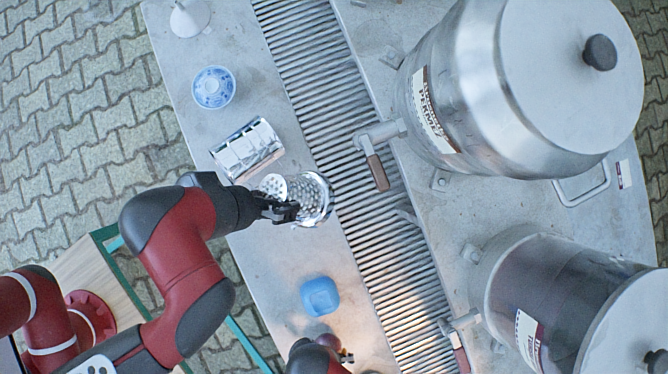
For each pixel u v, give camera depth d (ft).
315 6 3.474
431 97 1.769
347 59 3.460
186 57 3.430
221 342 6.270
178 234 1.634
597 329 1.384
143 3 3.339
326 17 3.492
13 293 1.917
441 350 3.760
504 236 2.596
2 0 5.374
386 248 3.628
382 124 2.395
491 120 1.434
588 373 1.392
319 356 2.422
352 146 3.610
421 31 2.543
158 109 5.893
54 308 2.444
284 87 3.445
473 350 2.763
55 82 5.665
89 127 5.802
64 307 2.582
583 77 1.250
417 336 3.743
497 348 2.701
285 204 2.402
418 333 3.724
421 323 3.722
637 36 6.445
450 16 1.575
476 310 2.551
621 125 1.306
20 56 5.535
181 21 3.254
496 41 1.319
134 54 5.770
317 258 3.679
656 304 1.379
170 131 5.931
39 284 2.307
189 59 3.434
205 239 1.921
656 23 6.459
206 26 3.410
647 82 6.544
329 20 3.496
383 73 2.547
